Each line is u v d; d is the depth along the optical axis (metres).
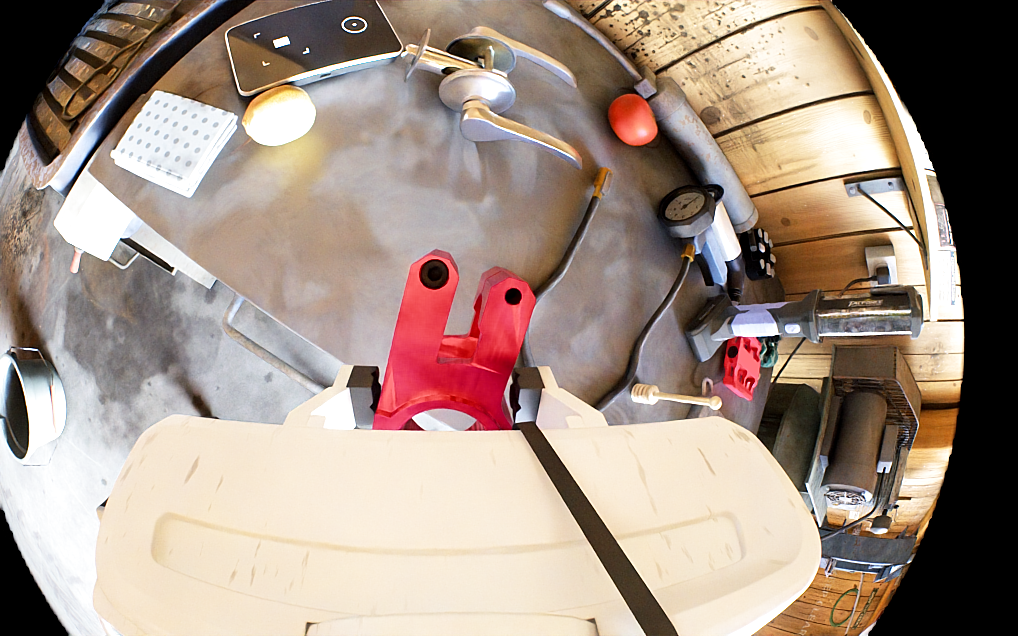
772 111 0.361
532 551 0.072
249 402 0.989
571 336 0.358
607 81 0.399
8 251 0.451
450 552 0.070
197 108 0.197
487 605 0.061
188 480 0.075
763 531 0.064
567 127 0.364
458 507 0.079
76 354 0.715
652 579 0.063
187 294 0.908
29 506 0.458
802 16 0.158
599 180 0.364
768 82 0.322
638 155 0.412
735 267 0.460
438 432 0.101
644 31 0.384
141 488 0.068
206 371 0.935
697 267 0.457
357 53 0.252
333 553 0.068
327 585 0.061
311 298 0.263
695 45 0.354
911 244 0.259
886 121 0.151
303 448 0.091
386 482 0.084
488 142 0.324
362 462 0.089
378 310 0.284
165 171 0.192
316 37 0.235
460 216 0.312
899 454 0.372
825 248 0.483
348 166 0.273
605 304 0.378
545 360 0.346
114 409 0.786
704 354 0.428
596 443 0.098
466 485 0.085
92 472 0.718
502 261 0.328
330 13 0.238
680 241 0.441
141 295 0.838
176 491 0.071
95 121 0.171
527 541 0.072
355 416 0.138
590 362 0.369
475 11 0.321
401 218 0.291
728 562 0.063
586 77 0.383
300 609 0.054
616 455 0.093
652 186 0.420
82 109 0.220
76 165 0.180
